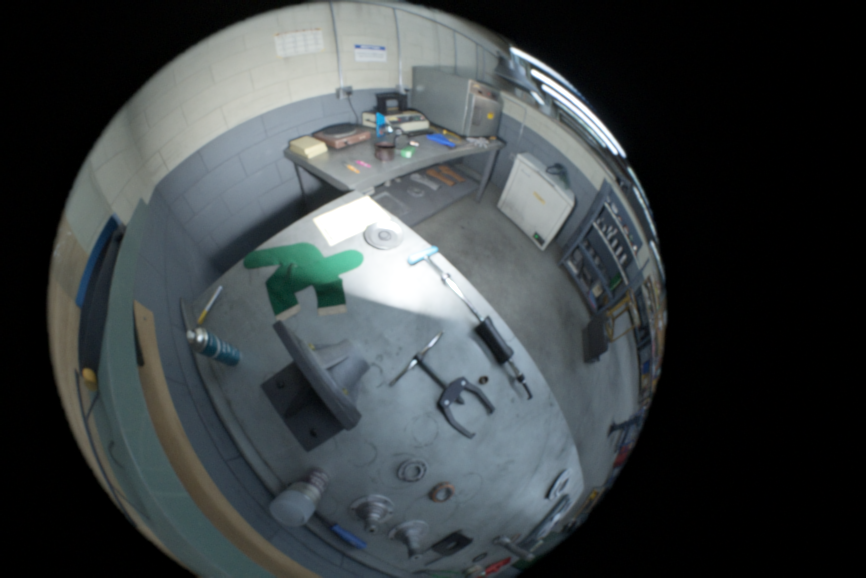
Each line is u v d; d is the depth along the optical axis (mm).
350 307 576
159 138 362
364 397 487
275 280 616
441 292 578
